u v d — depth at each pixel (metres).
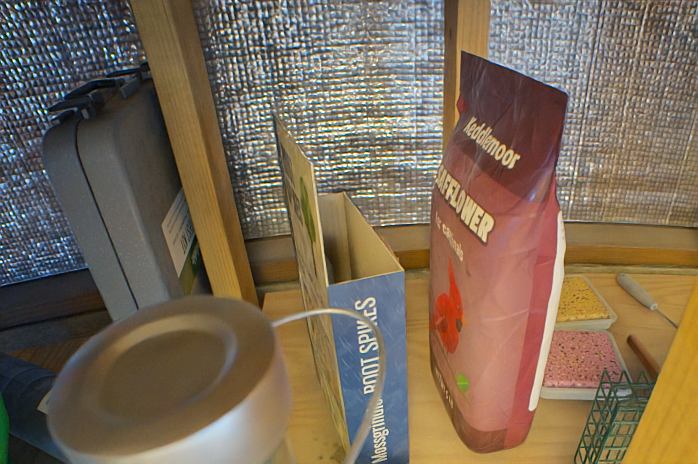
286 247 0.861
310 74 0.674
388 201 0.863
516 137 0.339
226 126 0.718
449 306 0.491
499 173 0.358
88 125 0.351
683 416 0.190
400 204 0.870
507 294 0.399
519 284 0.393
